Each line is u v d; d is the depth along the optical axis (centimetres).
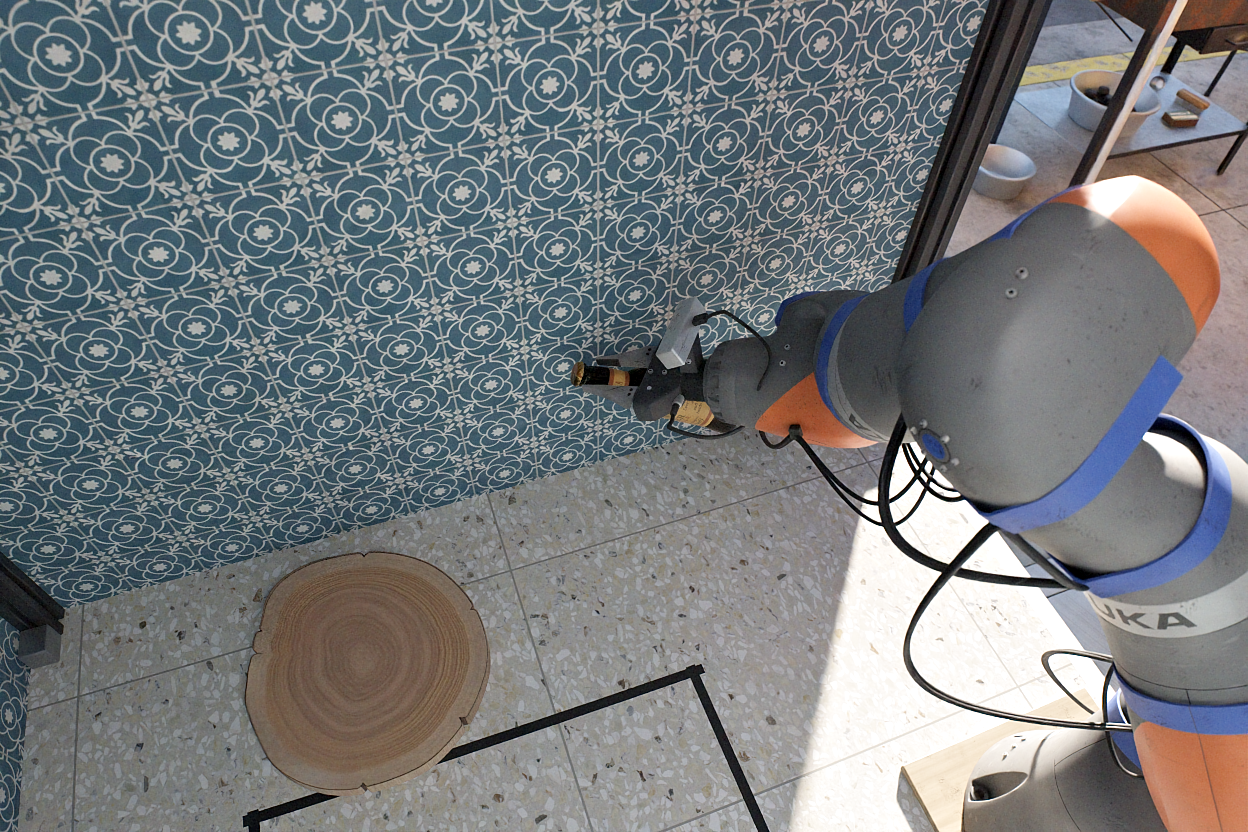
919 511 118.4
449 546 113.4
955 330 45.1
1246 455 225.2
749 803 91.9
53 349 76.6
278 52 64.1
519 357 100.3
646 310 101.9
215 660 101.8
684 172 87.6
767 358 86.1
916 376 47.1
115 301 75.3
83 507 93.3
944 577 53.3
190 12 59.6
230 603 107.0
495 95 73.5
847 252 106.8
